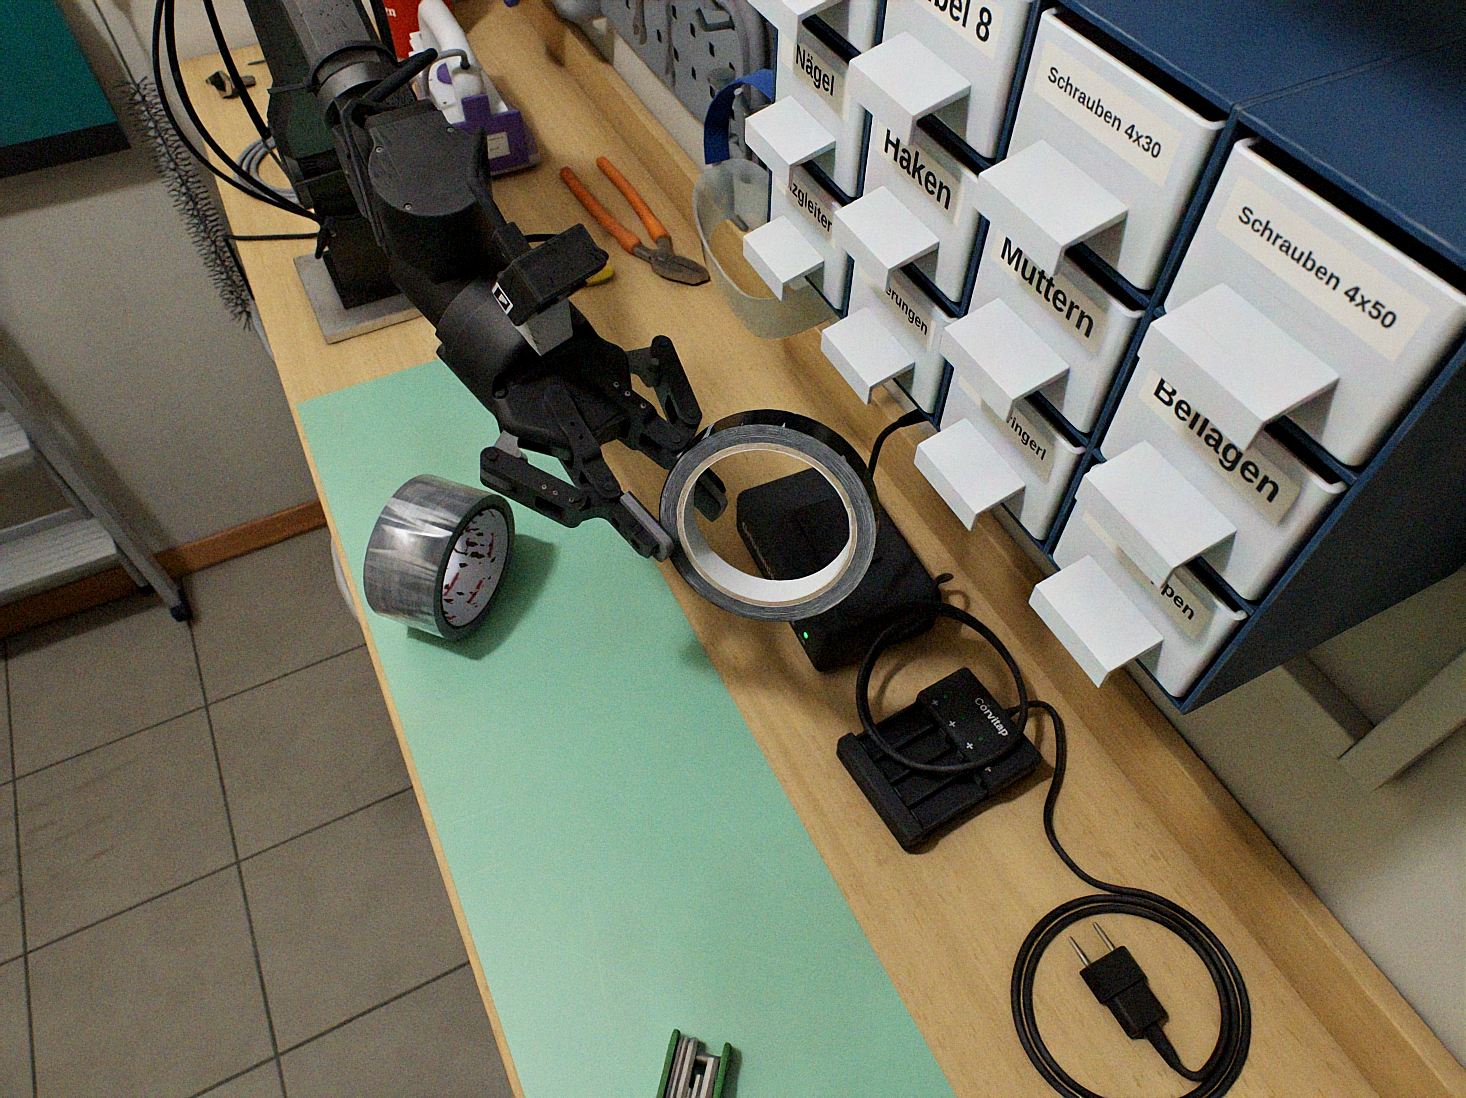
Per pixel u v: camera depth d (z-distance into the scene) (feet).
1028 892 2.043
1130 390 1.100
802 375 2.976
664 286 3.229
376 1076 4.399
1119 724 2.144
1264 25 0.952
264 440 5.685
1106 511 1.088
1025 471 1.340
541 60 4.122
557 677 2.344
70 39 3.713
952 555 2.555
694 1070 1.840
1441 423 0.849
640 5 2.816
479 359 1.701
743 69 2.311
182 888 4.900
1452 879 1.564
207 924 4.795
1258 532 1.005
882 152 1.373
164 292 4.798
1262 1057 1.858
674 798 2.162
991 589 2.436
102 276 4.611
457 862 2.075
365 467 2.744
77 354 4.824
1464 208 0.771
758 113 1.547
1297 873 1.873
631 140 3.653
